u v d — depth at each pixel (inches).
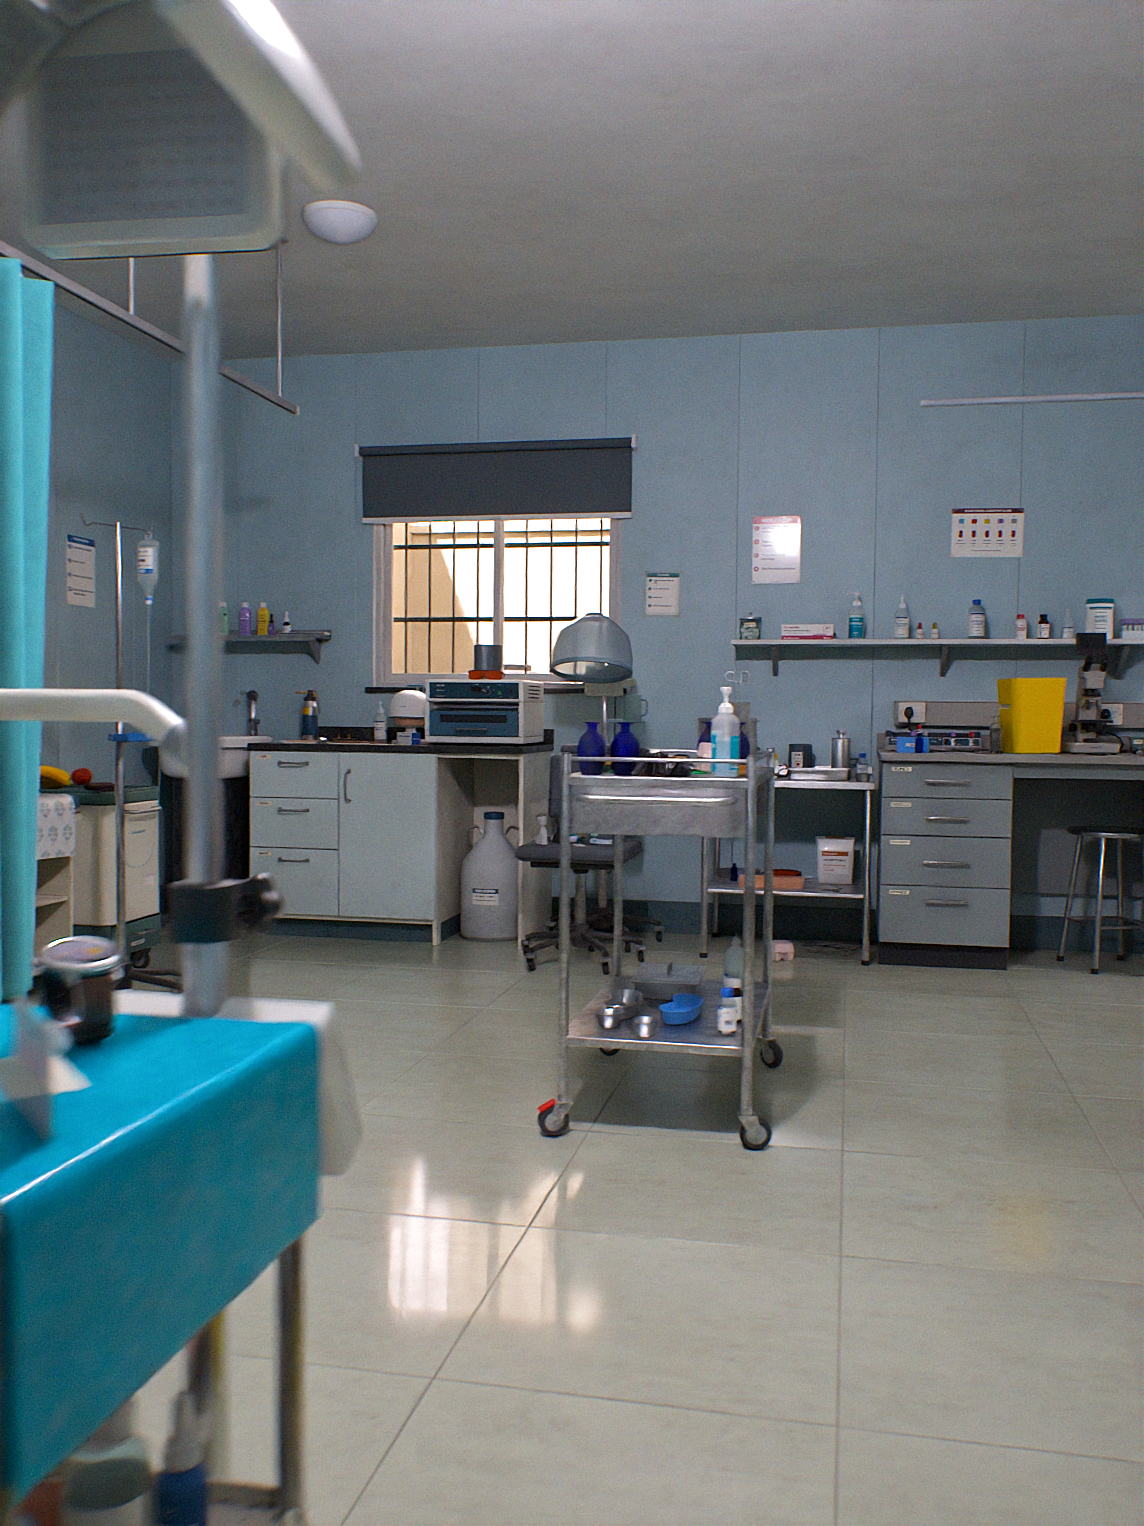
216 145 32.37
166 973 178.11
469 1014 171.34
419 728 243.35
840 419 226.29
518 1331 83.84
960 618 223.58
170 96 32.43
